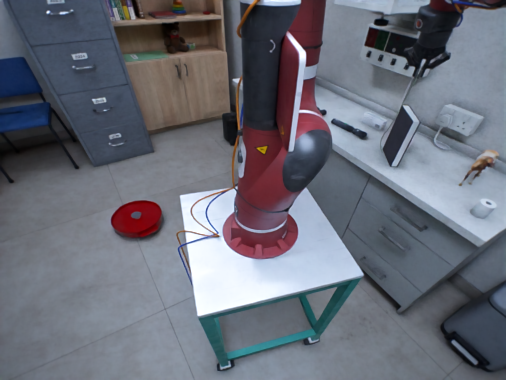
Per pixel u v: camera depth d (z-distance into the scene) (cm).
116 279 144.6
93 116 191.6
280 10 34.9
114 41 167.8
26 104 216.2
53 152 231.8
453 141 116.9
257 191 58.5
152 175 211.7
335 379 113.0
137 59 212.8
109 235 166.5
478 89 102.8
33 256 153.6
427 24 67.7
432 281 105.7
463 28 98.8
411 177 101.8
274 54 39.1
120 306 133.7
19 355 115.7
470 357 115.2
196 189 200.8
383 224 116.3
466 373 115.5
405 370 116.0
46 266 149.0
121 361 115.7
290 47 34.7
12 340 120.1
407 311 135.8
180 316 131.0
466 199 93.4
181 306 134.7
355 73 147.1
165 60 217.0
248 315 132.4
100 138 204.6
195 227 79.5
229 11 226.0
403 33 109.2
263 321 130.4
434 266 102.1
